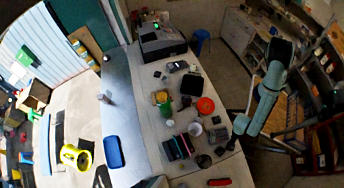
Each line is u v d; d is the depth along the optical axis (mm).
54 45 1333
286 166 1142
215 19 1926
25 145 1470
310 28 576
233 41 1998
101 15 796
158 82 895
